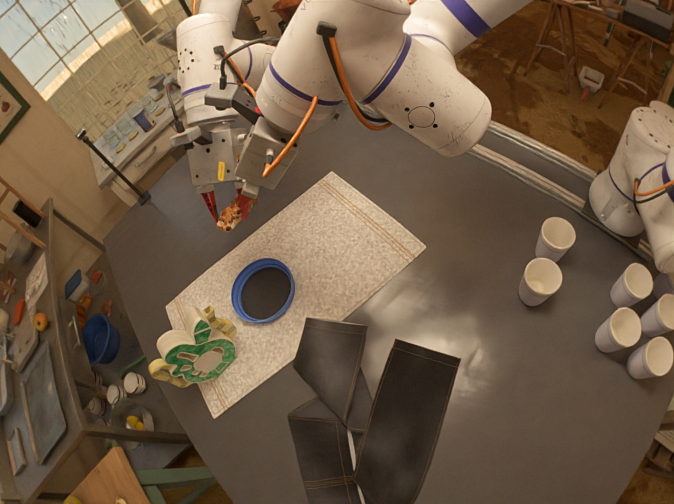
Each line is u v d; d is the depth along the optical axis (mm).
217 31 421
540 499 403
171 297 923
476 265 711
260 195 1032
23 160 1359
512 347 592
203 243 998
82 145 1659
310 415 639
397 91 295
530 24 2486
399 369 642
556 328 576
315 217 913
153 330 878
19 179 1390
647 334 466
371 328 709
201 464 1277
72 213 1823
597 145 1549
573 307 583
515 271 673
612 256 599
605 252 611
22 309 1001
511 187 786
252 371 727
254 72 522
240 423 668
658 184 361
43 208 1462
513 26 2514
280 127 359
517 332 604
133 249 1105
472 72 2211
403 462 536
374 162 966
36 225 1347
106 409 1303
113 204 2062
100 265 1913
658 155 381
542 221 710
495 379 571
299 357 706
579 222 673
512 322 618
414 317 694
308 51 271
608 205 585
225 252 949
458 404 569
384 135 1017
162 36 1487
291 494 552
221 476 604
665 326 398
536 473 438
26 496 515
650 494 591
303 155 1074
